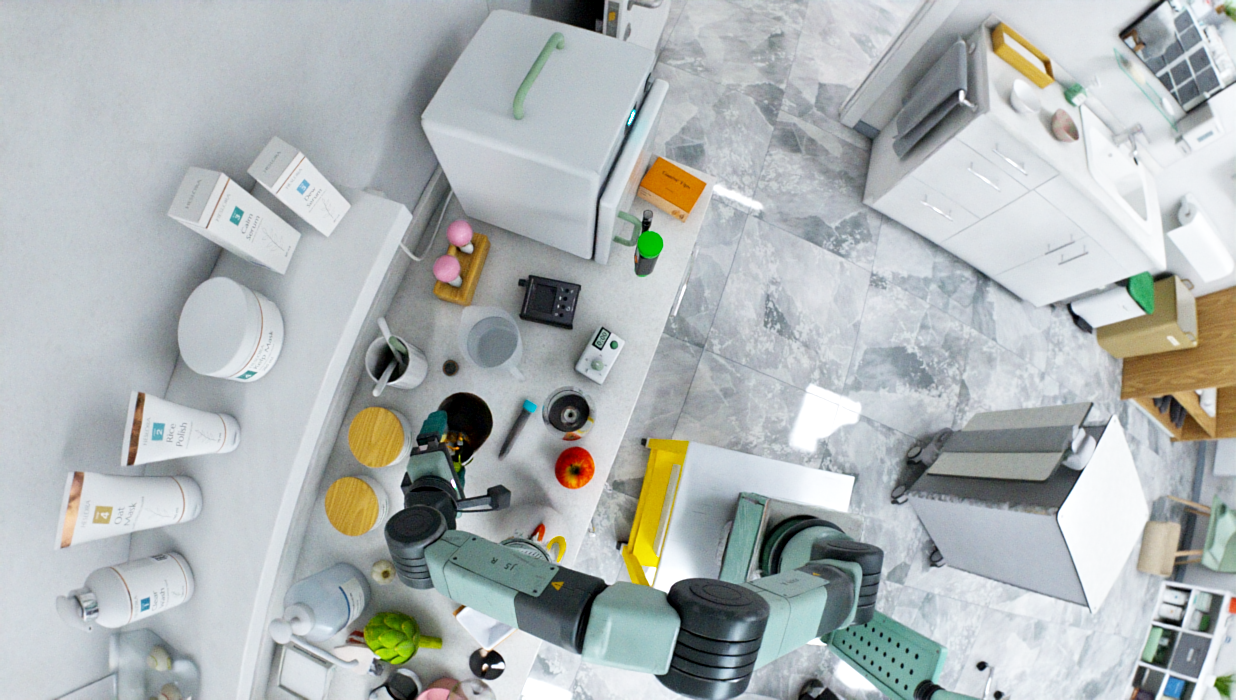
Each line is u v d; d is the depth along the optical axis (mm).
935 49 1395
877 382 1865
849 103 1937
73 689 279
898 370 1877
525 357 908
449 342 905
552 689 1646
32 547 245
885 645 630
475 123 615
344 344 448
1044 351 1939
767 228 1930
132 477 317
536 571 454
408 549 476
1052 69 1077
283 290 443
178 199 306
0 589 197
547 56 597
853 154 2009
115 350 334
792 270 1910
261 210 377
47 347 250
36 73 154
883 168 1833
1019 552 1187
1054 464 999
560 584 439
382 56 573
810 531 756
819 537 731
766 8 2116
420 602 836
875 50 2124
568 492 878
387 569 814
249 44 353
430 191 882
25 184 185
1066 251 1425
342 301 444
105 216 278
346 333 445
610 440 895
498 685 820
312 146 529
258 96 402
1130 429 1921
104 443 340
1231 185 841
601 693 1652
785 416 1828
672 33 2053
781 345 1865
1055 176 1162
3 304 194
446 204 925
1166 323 1458
